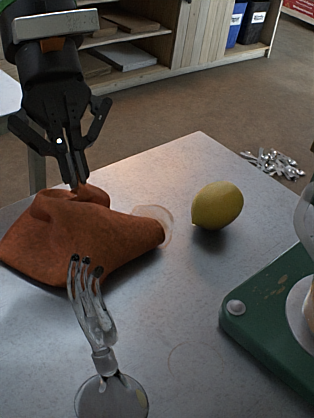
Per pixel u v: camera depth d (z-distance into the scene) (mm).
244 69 3415
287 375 406
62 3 486
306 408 395
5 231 524
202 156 705
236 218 601
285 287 487
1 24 489
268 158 2380
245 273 526
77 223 471
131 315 459
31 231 525
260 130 2674
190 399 393
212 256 541
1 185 1965
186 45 2921
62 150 492
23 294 458
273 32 3573
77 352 415
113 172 642
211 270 523
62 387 384
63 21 435
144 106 2700
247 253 553
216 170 681
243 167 698
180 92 2919
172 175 655
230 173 680
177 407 385
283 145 2577
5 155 2141
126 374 405
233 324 442
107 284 486
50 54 479
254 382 414
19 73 495
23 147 2212
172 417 376
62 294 466
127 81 2833
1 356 397
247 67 3460
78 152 500
